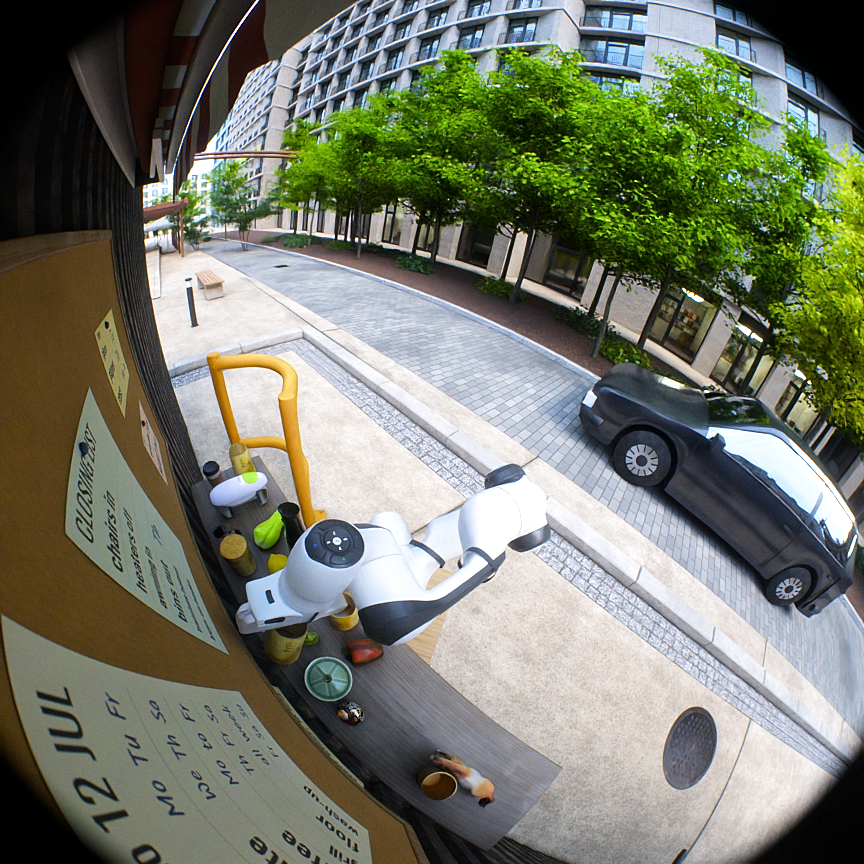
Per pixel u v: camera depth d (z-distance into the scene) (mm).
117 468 216
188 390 2763
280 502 964
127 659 83
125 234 504
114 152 189
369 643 628
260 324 4345
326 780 184
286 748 187
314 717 534
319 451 2472
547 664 1424
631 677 1317
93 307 211
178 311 4607
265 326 4300
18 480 51
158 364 1229
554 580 1899
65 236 97
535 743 1031
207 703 133
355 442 2635
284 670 569
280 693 403
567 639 1557
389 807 259
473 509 503
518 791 380
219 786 61
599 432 2945
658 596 1691
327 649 643
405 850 109
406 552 682
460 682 1316
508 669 1394
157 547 249
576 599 1791
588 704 1202
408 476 2444
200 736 90
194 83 126
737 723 763
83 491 124
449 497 2350
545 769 427
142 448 363
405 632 329
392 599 347
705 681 1171
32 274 60
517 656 1461
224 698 167
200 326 4095
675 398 2663
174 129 254
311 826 80
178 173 447
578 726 1093
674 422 2284
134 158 412
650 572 2003
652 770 734
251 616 355
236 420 2559
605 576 1953
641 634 1565
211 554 706
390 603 342
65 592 62
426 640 850
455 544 692
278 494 986
